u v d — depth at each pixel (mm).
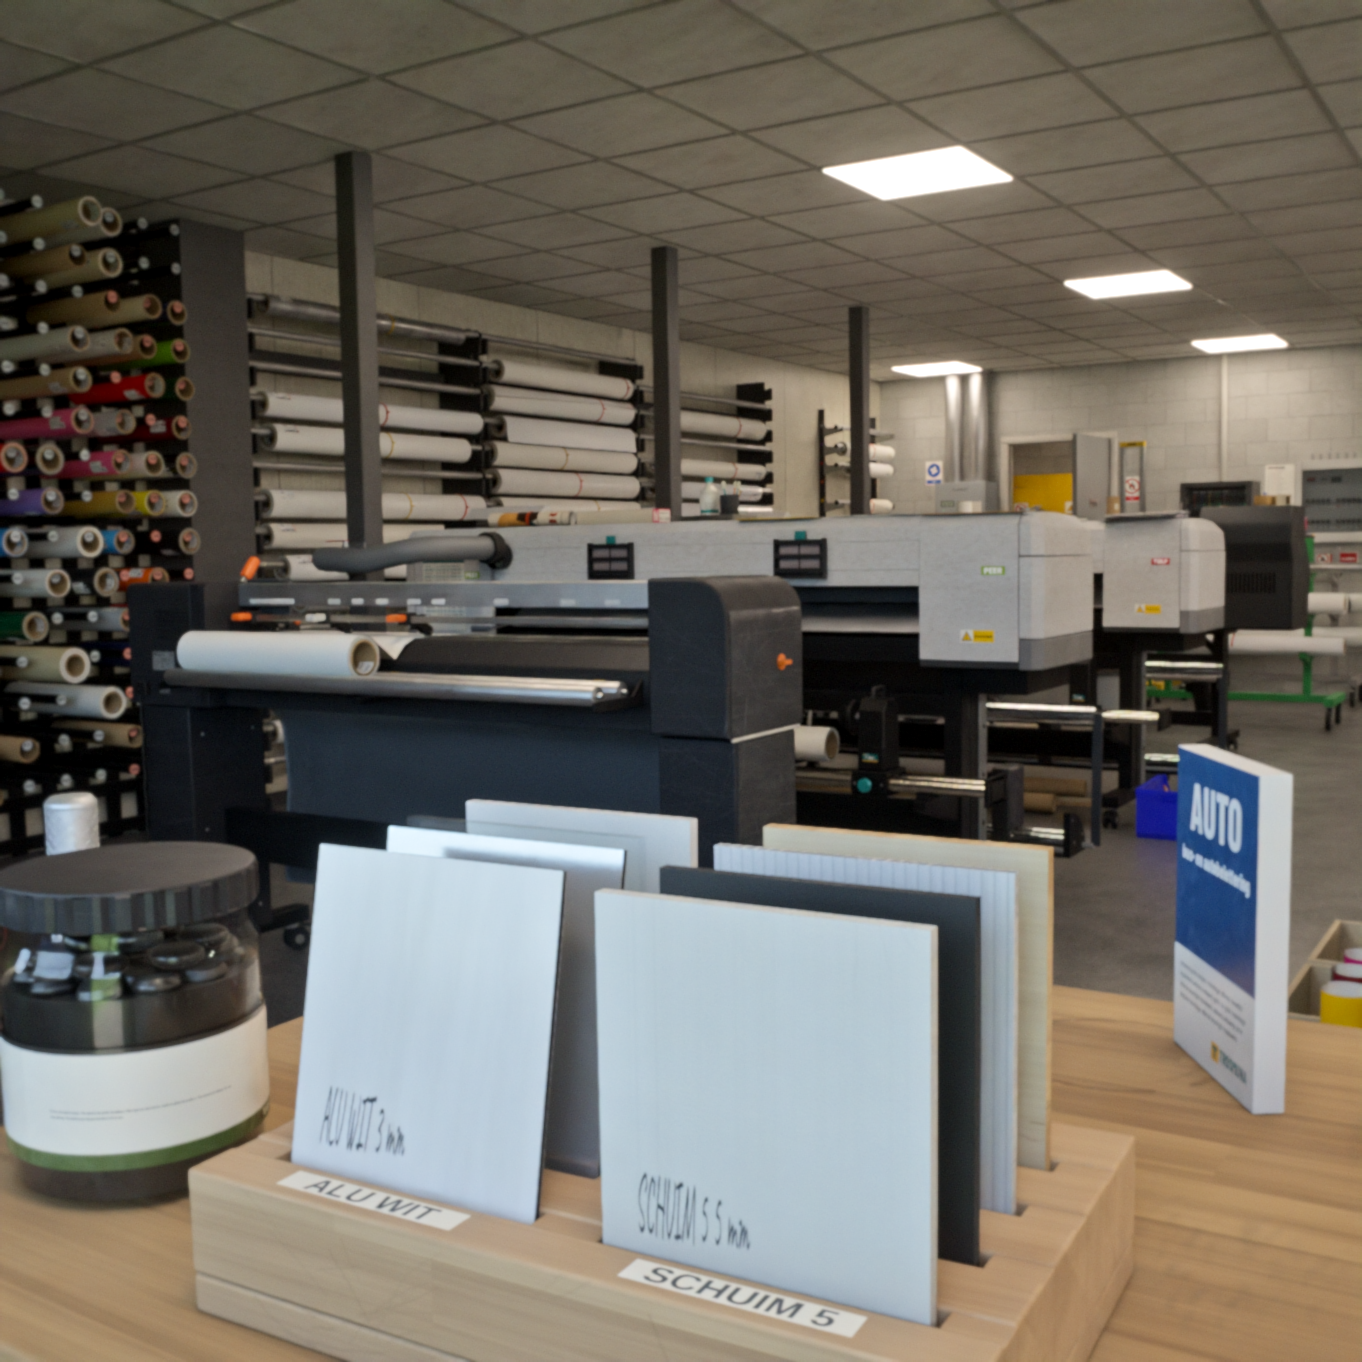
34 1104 561
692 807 3174
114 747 6380
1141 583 6174
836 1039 384
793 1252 396
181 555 6447
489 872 469
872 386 12881
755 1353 379
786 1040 391
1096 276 8063
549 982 453
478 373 7987
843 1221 388
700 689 3096
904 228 6770
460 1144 463
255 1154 493
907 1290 380
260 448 7089
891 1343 368
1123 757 6377
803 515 11861
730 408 10833
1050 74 4573
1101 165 5684
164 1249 531
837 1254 389
